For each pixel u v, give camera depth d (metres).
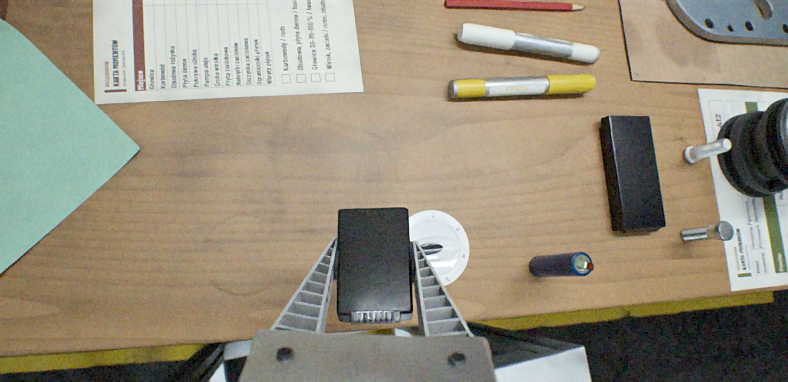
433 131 0.419
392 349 0.172
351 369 0.161
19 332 0.323
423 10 0.436
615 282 0.436
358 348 0.172
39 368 1.075
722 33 0.493
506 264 0.414
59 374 1.083
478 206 0.417
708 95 0.497
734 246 0.473
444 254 0.394
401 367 0.164
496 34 0.427
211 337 0.352
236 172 0.375
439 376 0.161
